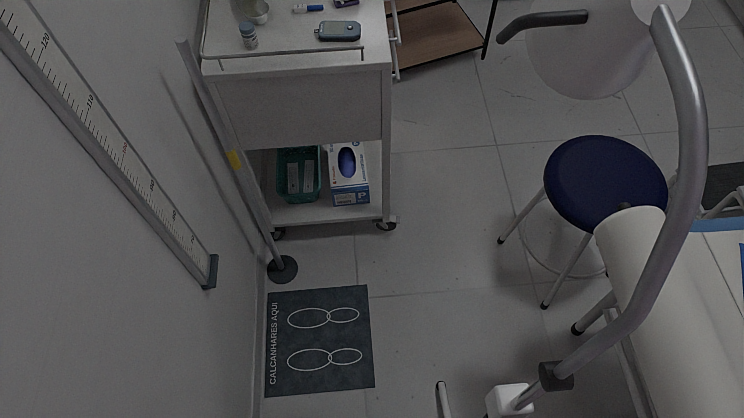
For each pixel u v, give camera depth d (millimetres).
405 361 1551
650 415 1462
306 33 1128
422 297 1659
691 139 284
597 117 2055
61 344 574
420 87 2155
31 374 520
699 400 699
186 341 960
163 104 940
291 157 1780
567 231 1781
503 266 1714
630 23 316
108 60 740
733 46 2264
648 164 1321
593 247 1747
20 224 521
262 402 1493
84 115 632
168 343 875
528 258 1728
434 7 2301
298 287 1683
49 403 544
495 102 2105
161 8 970
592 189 1281
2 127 506
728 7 2404
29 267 530
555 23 343
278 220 1648
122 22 796
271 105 1165
